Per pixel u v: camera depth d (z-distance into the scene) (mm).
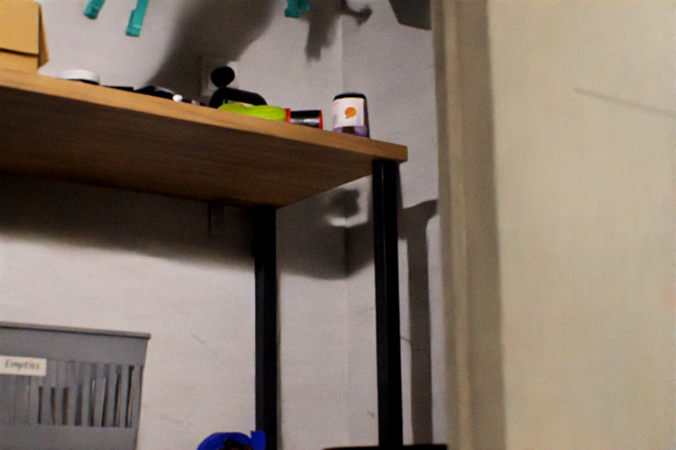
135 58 2679
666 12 1348
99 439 2088
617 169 1258
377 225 2423
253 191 2629
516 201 1172
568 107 1235
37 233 2490
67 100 2102
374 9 2903
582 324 1191
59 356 2071
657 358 1241
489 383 1136
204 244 2685
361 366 2785
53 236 2506
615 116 1271
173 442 2562
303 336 2774
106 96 2128
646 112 1299
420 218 2695
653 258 1264
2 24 2147
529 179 1186
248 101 2661
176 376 2593
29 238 2479
